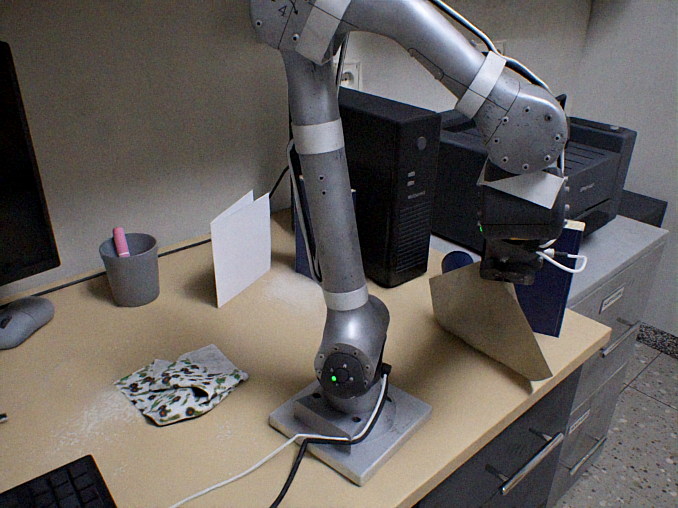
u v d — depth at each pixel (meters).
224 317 0.904
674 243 1.932
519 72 0.514
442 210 1.182
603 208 1.216
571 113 2.061
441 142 1.131
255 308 0.928
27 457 0.650
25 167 0.733
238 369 0.792
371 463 0.628
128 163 1.022
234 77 1.104
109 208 1.028
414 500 0.627
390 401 0.703
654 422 1.755
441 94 1.540
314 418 0.660
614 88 1.926
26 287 0.978
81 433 0.683
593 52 1.942
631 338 1.367
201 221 1.169
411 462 0.652
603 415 1.444
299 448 0.668
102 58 0.931
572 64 1.953
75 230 1.000
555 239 0.557
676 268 1.951
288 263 1.064
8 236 0.746
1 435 0.678
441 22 0.476
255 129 1.178
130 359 0.808
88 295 0.955
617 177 1.214
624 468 1.595
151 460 0.649
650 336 2.081
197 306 0.931
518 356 0.776
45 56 0.874
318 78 0.524
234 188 1.195
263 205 0.964
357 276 0.601
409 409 0.704
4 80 0.684
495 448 0.796
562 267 0.574
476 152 1.077
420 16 0.471
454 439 0.684
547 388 0.790
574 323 0.905
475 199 1.111
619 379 1.426
